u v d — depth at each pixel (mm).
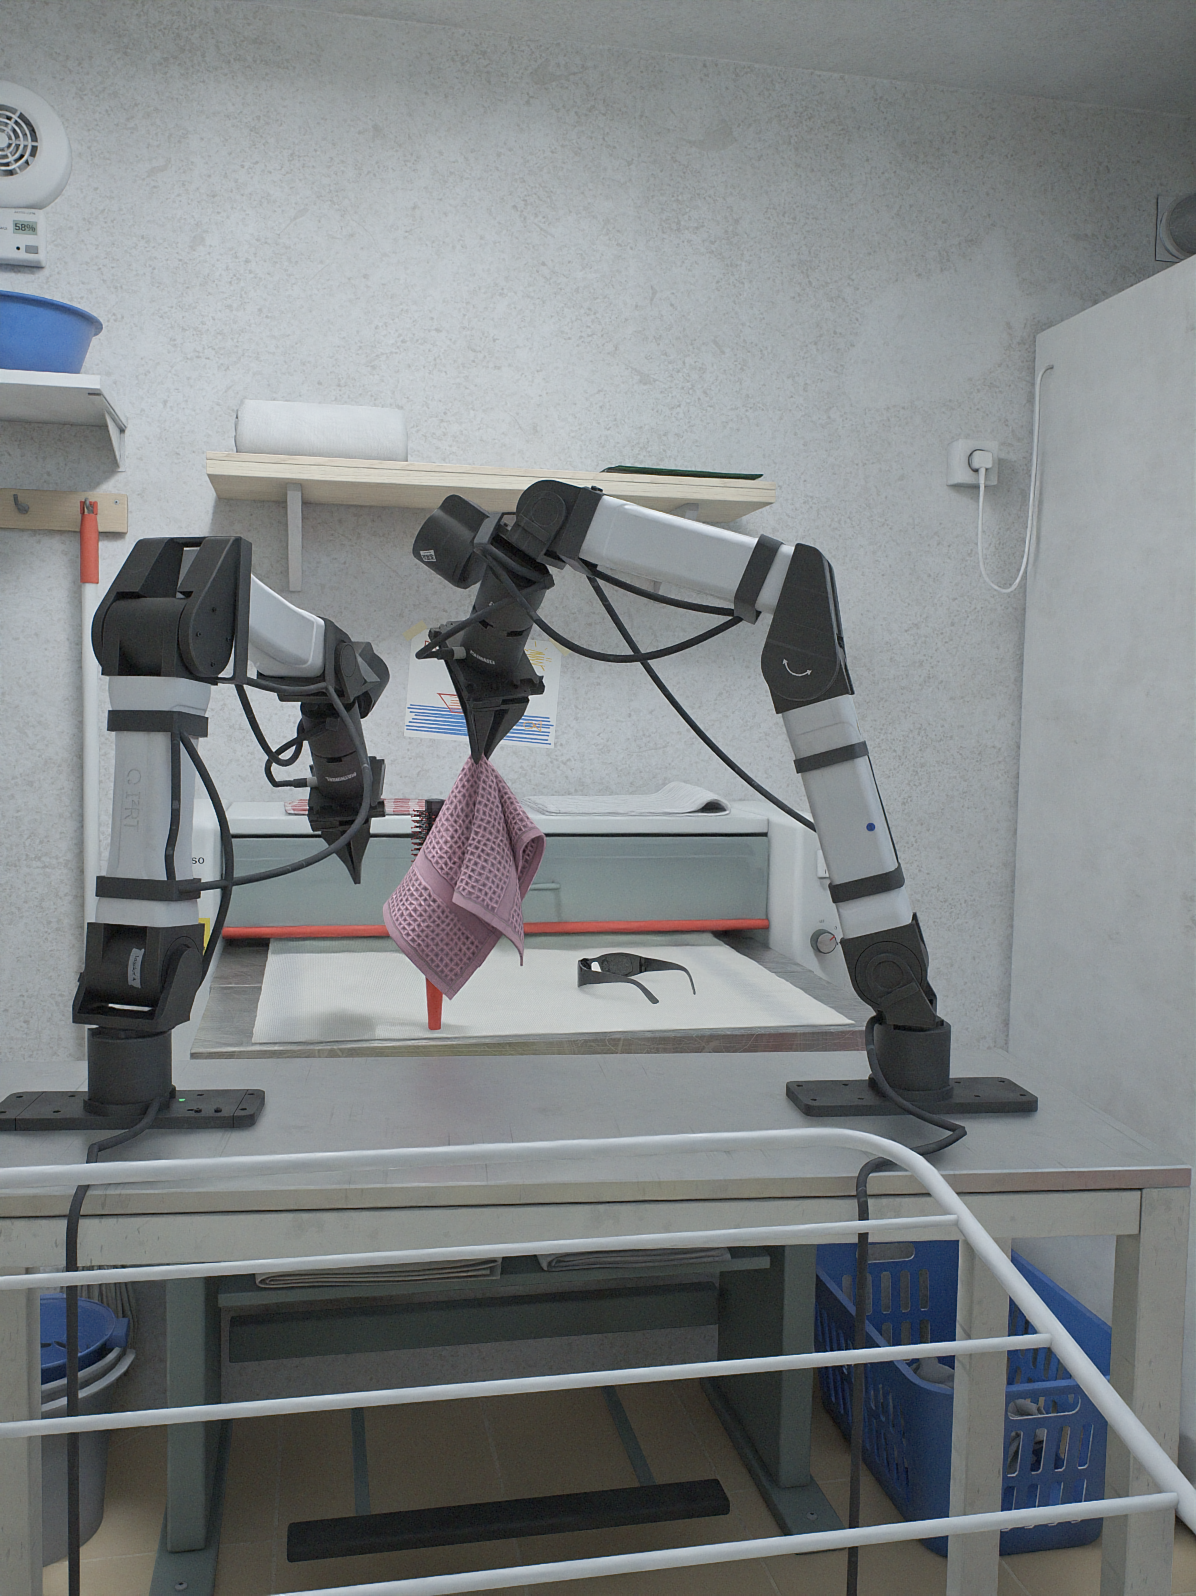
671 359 2234
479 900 1248
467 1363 2282
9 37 1997
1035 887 2334
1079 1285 2195
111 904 1038
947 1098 1095
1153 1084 2003
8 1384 1178
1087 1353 2023
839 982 1899
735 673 2294
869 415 2311
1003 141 2325
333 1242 908
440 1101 1099
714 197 2229
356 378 2133
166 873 1024
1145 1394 983
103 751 2094
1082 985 2190
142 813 1034
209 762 2128
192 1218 896
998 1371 1285
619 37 2147
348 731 1229
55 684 2073
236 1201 896
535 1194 920
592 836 2140
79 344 1894
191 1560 1792
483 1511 1810
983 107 2314
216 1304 2003
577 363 2202
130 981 1027
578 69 2170
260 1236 902
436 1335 2124
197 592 1043
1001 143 2325
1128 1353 991
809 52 2185
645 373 2226
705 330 2242
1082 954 2190
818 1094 1104
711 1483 1885
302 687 1198
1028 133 2334
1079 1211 969
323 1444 2131
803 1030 1478
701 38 2145
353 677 1311
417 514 2167
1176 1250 978
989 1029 2438
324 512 2137
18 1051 2100
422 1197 911
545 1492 2013
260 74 2072
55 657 2071
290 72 2081
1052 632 2283
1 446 2034
